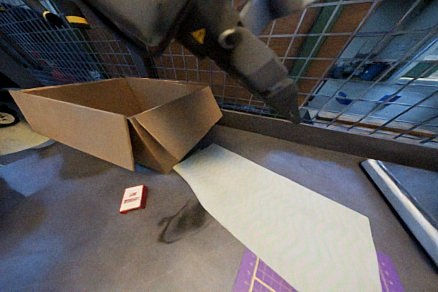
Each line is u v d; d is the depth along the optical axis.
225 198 0.223
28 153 1.354
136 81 0.375
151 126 0.161
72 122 0.183
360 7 0.253
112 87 0.362
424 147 0.263
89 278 0.145
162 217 0.201
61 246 0.168
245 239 0.173
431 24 4.833
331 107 2.868
